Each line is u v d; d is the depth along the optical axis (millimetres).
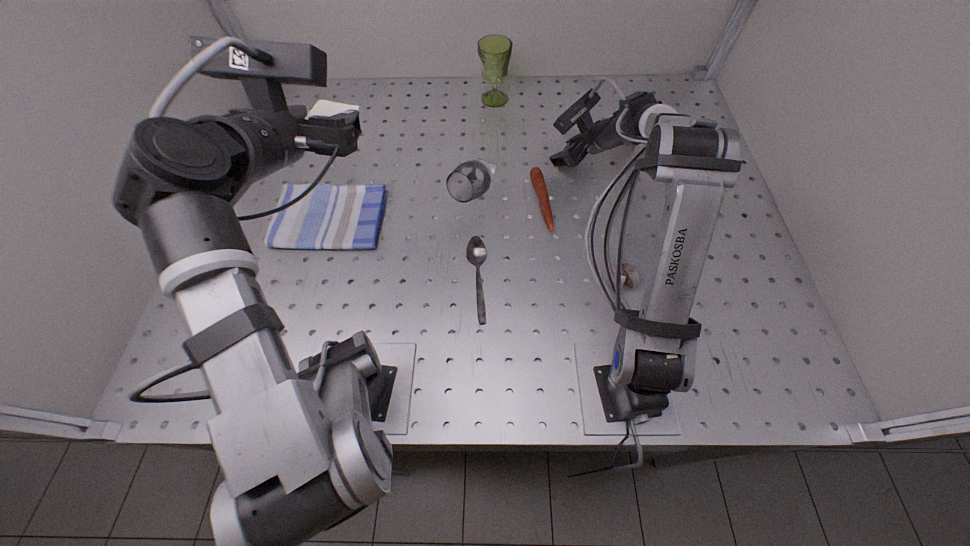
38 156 559
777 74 824
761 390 634
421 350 678
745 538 1261
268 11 936
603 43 999
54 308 578
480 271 758
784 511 1297
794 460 1374
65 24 595
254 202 859
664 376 498
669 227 449
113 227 668
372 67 1058
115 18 673
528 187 868
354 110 460
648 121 594
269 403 239
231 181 302
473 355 672
